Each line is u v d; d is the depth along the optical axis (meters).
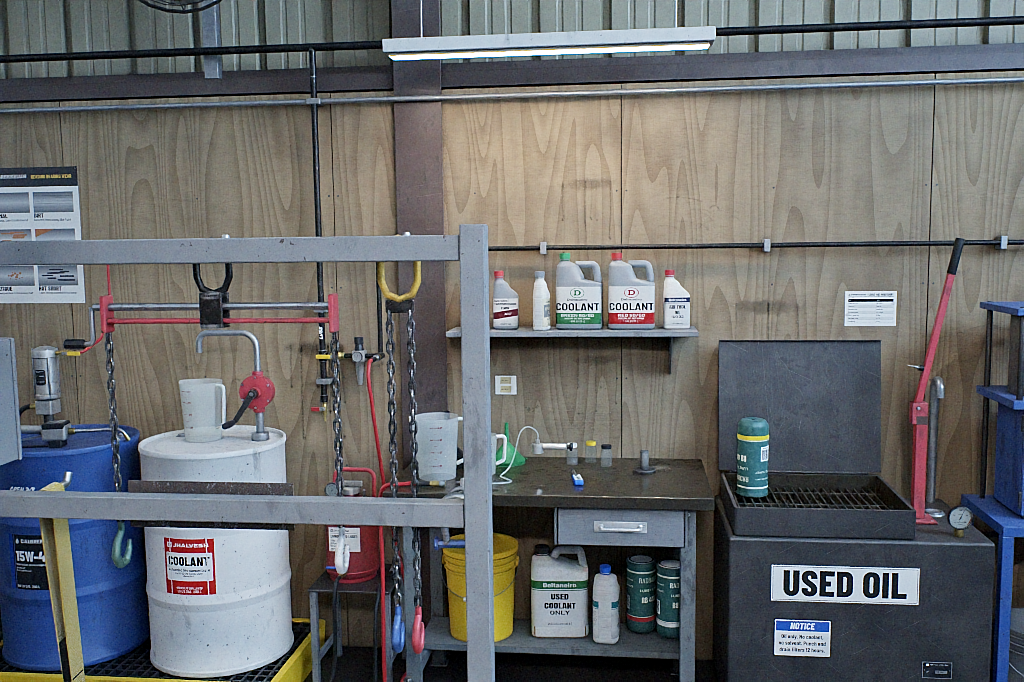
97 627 3.872
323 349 4.153
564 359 4.094
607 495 3.479
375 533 4.023
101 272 4.299
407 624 3.662
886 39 3.990
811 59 3.844
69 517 2.027
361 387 4.214
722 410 3.942
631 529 3.458
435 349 4.125
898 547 3.362
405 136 4.040
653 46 3.489
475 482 1.909
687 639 3.539
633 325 3.873
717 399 4.036
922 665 3.397
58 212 4.290
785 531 3.418
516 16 4.157
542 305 3.867
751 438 3.721
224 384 4.288
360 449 4.246
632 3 4.099
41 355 4.065
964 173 3.823
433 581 4.131
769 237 3.939
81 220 4.283
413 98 3.993
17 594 3.806
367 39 4.246
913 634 3.389
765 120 3.890
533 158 4.017
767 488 3.772
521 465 3.955
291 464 4.292
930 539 3.377
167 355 4.305
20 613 3.817
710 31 3.441
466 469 1.908
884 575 3.378
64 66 4.429
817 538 3.404
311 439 4.268
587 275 4.044
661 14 4.085
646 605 3.902
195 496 2.005
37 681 3.777
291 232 4.175
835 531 3.397
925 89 3.806
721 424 3.943
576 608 3.877
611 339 4.061
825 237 3.913
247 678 3.763
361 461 4.251
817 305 3.946
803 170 3.894
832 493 3.801
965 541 3.350
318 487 4.289
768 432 3.750
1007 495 3.615
